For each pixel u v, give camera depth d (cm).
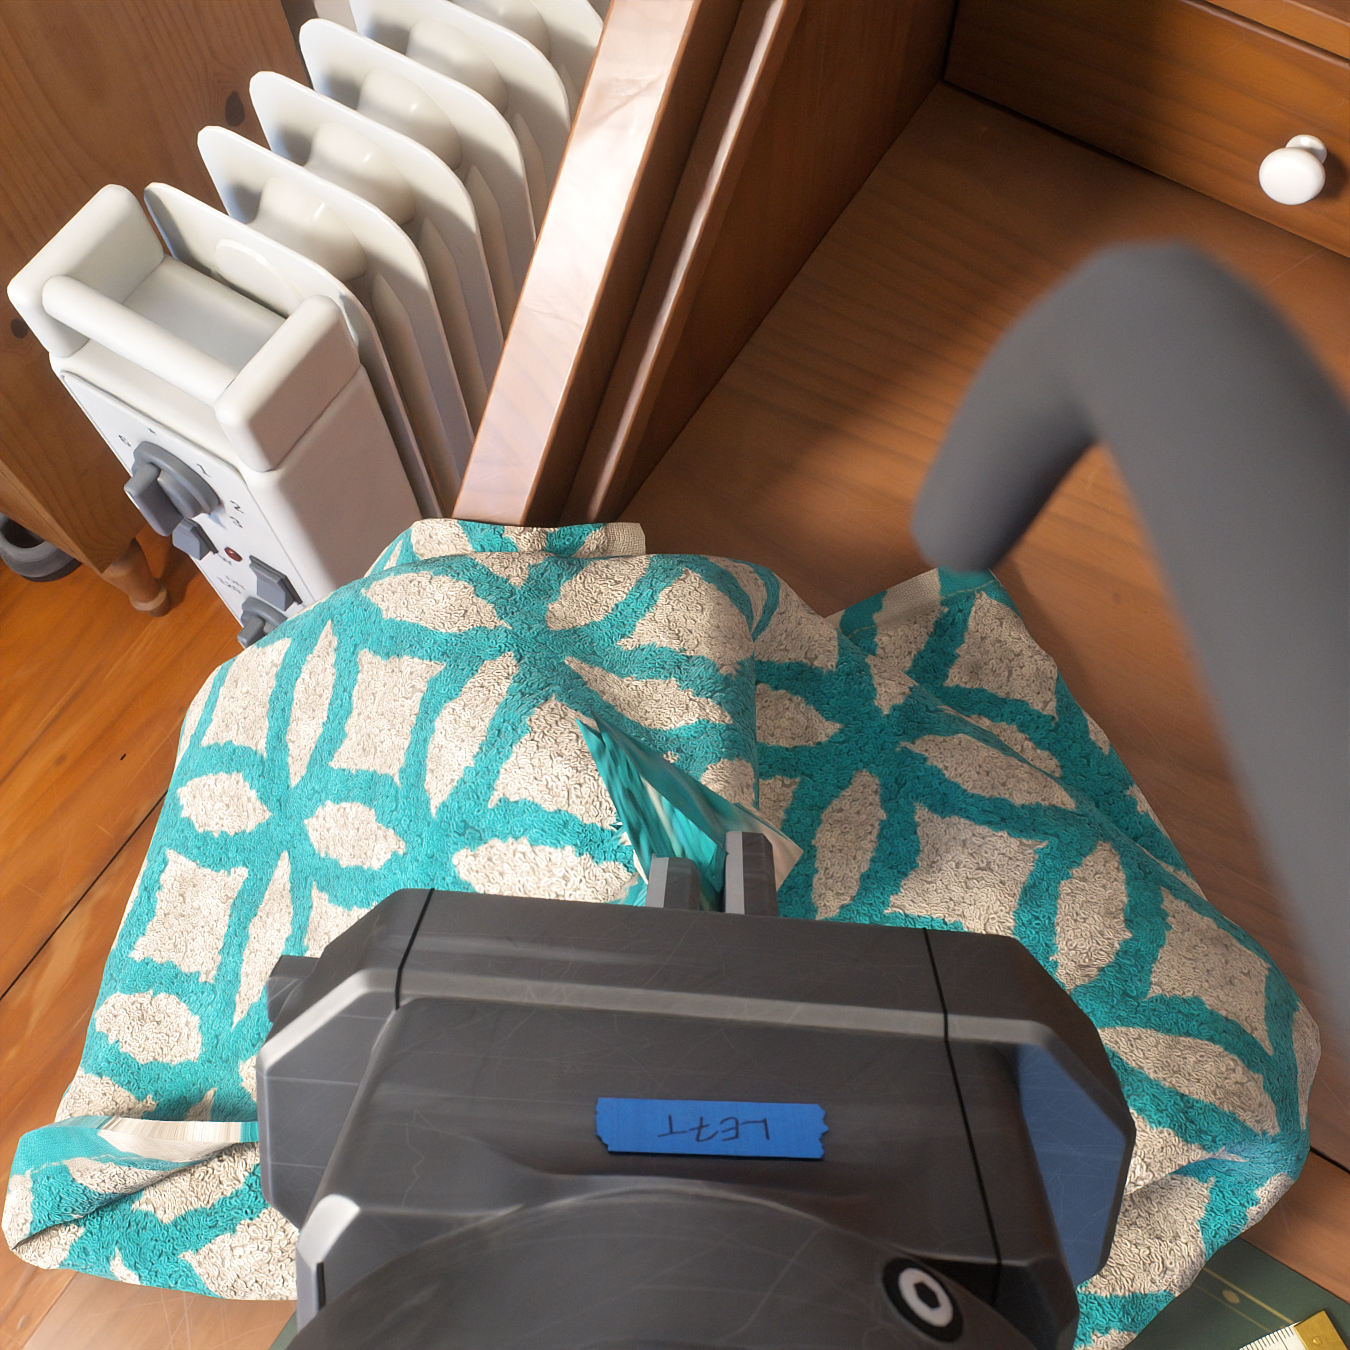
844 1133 16.4
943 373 42.5
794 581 39.9
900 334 43.1
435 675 31.5
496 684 30.6
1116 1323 29.8
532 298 32.6
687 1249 11.9
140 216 65.0
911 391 42.3
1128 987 31.1
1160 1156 28.6
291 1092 19.0
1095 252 44.1
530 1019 18.1
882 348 42.9
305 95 66.8
